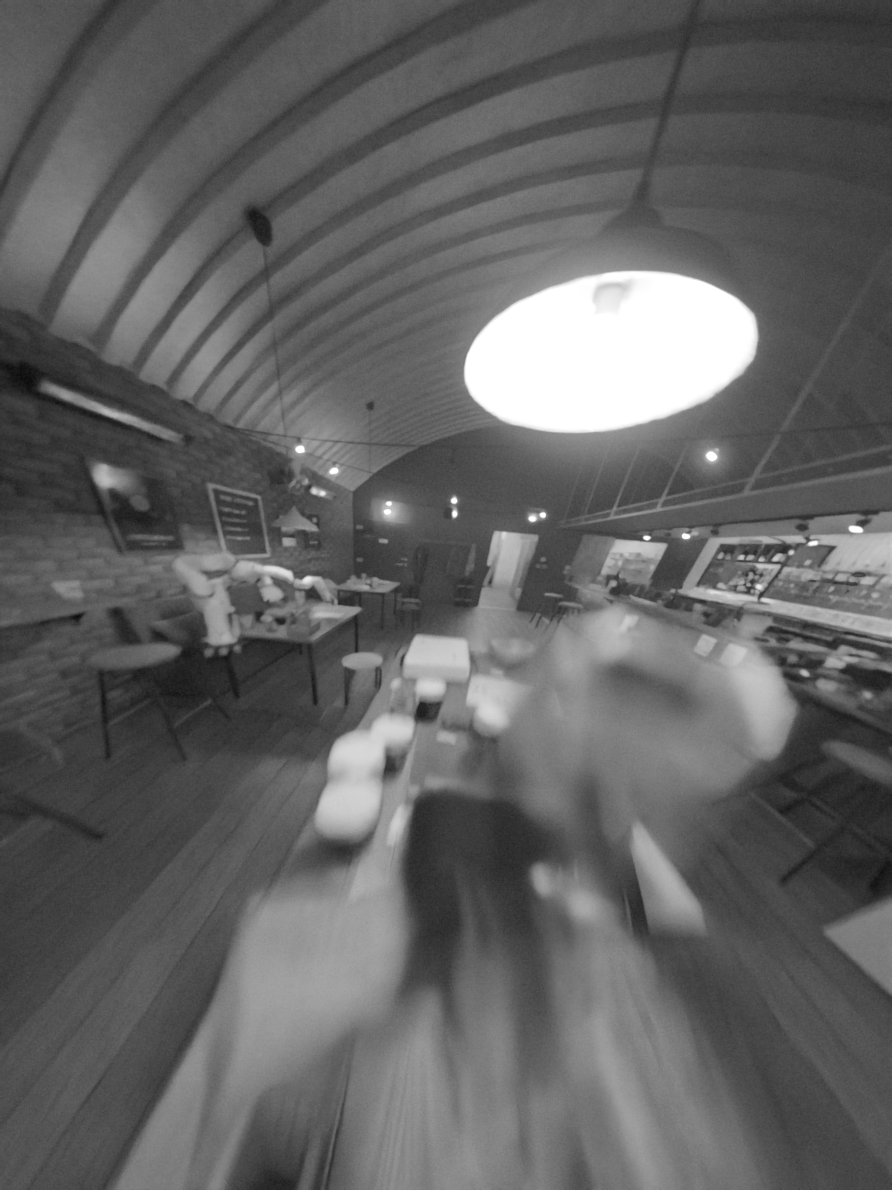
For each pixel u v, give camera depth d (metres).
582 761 0.117
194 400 2.033
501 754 0.092
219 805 1.322
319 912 0.188
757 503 2.156
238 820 1.262
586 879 0.104
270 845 1.174
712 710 0.118
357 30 0.984
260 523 2.922
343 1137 0.230
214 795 1.368
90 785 1.361
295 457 3.325
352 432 3.511
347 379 2.664
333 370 2.487
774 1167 0.234
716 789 1.692
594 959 0.131
